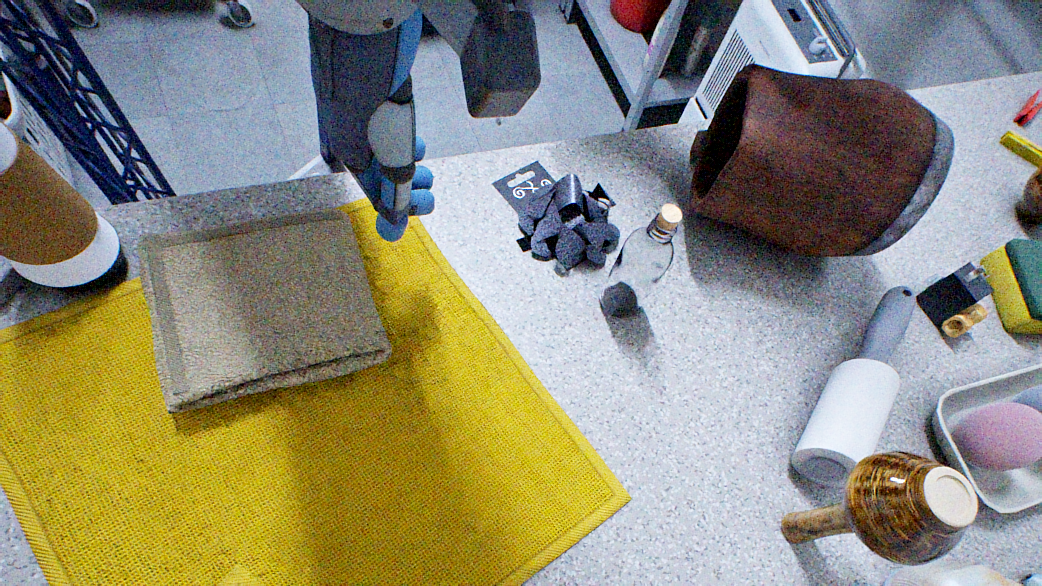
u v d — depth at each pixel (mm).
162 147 1374
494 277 403
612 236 423
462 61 143
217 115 1436
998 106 609
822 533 354
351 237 366
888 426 437
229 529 313
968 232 531
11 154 259
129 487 309
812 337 449
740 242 465
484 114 149
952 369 471
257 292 334
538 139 1642
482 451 359
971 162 567
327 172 1239
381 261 387
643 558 360
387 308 377
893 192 370
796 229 402
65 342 326
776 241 429
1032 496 424
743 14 1276
